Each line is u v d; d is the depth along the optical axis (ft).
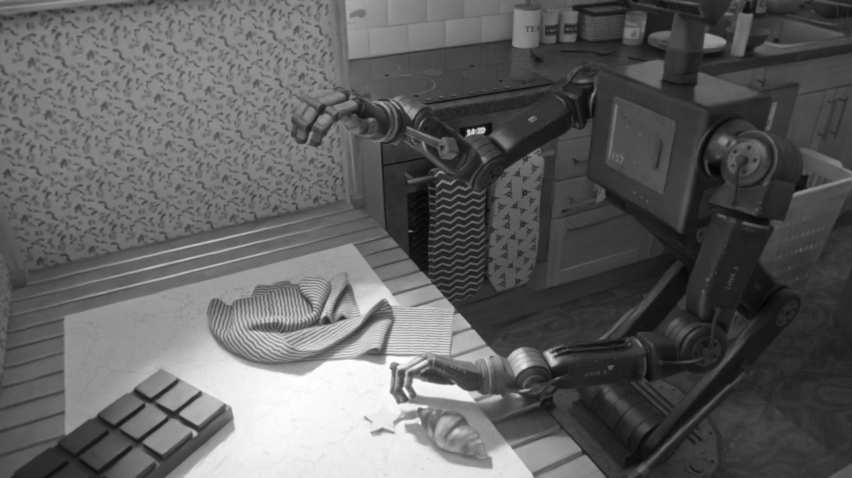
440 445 3.220
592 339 7.687
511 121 4.209
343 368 3.797
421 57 7.401
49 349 3.972
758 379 7.050
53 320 4.236
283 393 3.621
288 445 3.295
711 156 3.471
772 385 6.965
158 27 4.399
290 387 3.663
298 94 5.068
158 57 4.485
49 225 4.662
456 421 3.256
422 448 3.270
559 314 8.120
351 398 3.583
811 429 6.411
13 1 3.877
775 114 7.684
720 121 3.481
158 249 5.006
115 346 3.988
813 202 6.827
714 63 7.164
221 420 3.372
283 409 3.514
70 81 4.303
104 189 4.725
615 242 7.910
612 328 5.605
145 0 4.287
